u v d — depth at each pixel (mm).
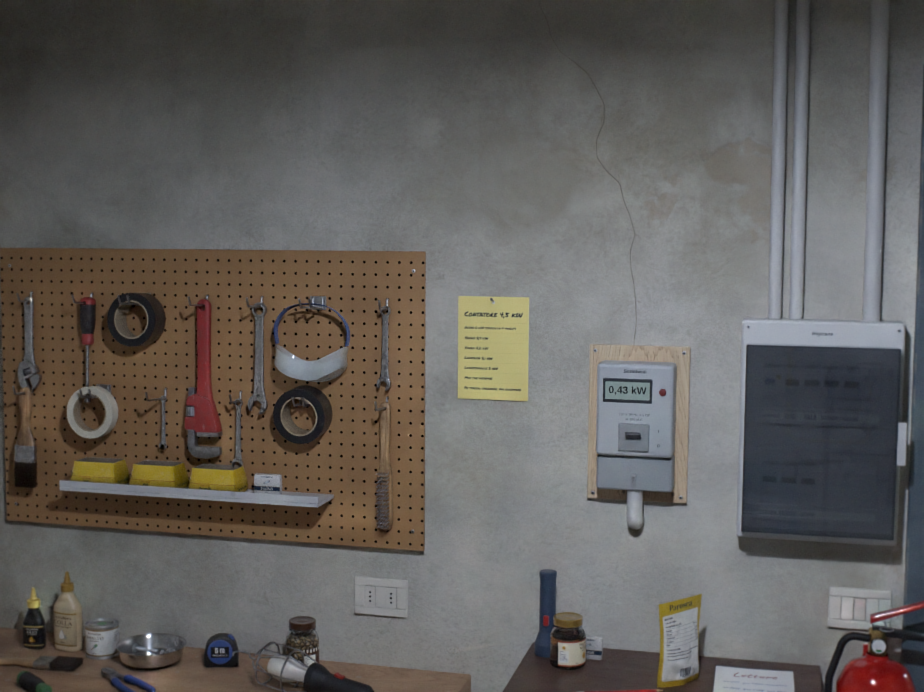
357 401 2717
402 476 2706
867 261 2423
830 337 2424
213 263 2774
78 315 2868
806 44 2417
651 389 2496
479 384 2665
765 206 2492
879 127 2393
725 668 2520
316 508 2762
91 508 2901
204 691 2608
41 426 2916
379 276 2681
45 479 2925
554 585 2587
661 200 2542
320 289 2717
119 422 2864
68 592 2837
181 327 2806
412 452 2696
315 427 2693
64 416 2899
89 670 2723
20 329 2908
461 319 2663
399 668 2756
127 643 2806
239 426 2772
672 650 2412
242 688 2628
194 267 2786
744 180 2498
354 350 2709
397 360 2687
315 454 2752
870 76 2399
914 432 2443
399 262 2668
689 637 2438
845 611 2513
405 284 2669
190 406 2772
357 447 2726
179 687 2629
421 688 2636
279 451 2772
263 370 2742
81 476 2804
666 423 2497
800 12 2414
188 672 2719
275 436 2772
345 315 2708
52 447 2913
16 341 2914
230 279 2767
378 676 2705
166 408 2832
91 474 2799
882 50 2380
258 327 2739
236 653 2751
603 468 2552
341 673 2722
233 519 2814
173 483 2756
